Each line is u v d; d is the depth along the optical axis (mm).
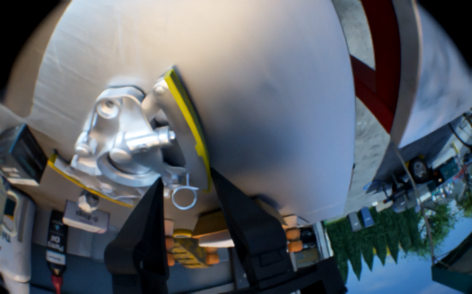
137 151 80
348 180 202
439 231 3822
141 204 91
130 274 59
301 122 96
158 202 105
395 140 87
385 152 1740
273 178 164
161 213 108
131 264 57
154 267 92
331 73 61
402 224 5618
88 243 245
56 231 148
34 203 119
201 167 110
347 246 7382
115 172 110
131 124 72
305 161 141
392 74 50
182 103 60
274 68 61
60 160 78
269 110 85
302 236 7910
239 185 168
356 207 5388
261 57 55
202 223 227
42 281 93
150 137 75
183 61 52
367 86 92
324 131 105
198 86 66
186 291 444
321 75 63
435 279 557
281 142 113
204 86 66
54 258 123
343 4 290
